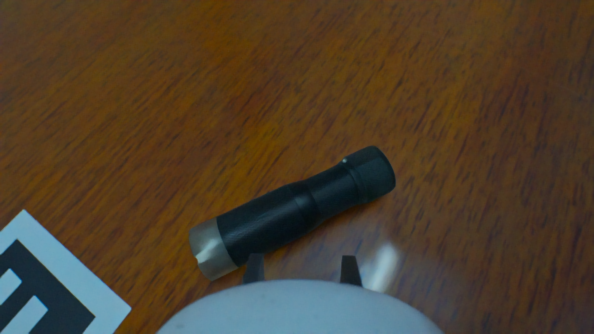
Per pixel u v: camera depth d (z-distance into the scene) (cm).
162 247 15.8
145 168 18.2
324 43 21.8
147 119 20.0
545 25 20.5
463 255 14.1
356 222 15.4
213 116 19.6
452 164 16.4
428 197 15.6
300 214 13.5
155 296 14.6
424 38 21.0
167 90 21.1
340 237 15.1
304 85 20.1
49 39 25.4
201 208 16.6
